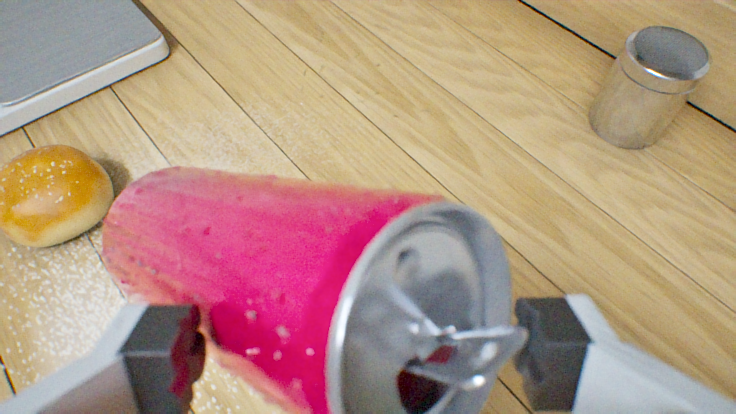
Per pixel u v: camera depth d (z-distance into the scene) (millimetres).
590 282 381
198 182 141
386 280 88
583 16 527
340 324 76
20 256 389
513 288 377
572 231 406
